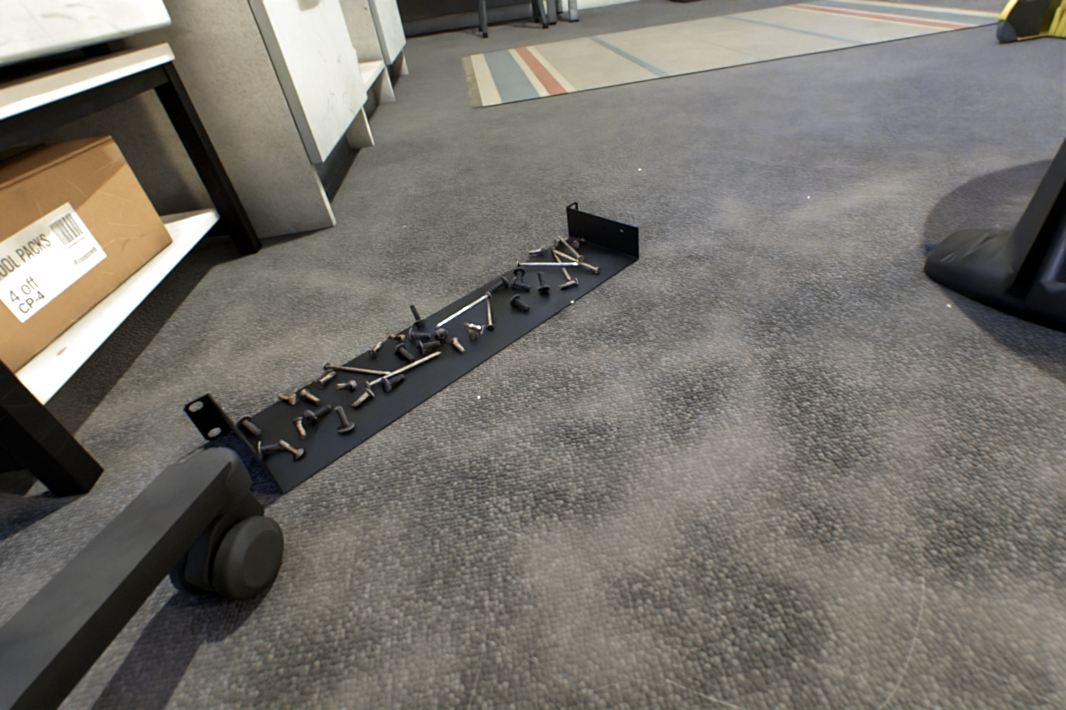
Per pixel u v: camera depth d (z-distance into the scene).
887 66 1.230
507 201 0.839
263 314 0.640
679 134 1.008
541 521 0.364
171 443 0.473
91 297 0.536
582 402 0.453
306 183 0.796
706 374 0.463
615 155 0.954
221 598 0.346
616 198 0.797
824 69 1.277
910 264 0.562
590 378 0.476
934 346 0.457
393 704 0.284
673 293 0.571
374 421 0.462
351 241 0.785
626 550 0.339
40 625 0.227
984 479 0.350
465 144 1.124
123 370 0.578
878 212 0.664
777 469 0.375
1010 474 0.350
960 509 0.335
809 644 0.283
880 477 0.360
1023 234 0.463
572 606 0.315
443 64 2.037
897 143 0.841
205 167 0.713
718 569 0.322
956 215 0.635
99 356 0.607
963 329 0.470
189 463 0.321
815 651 0.280
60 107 0.479
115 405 0.528
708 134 0.987
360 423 0.462
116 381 0.562
